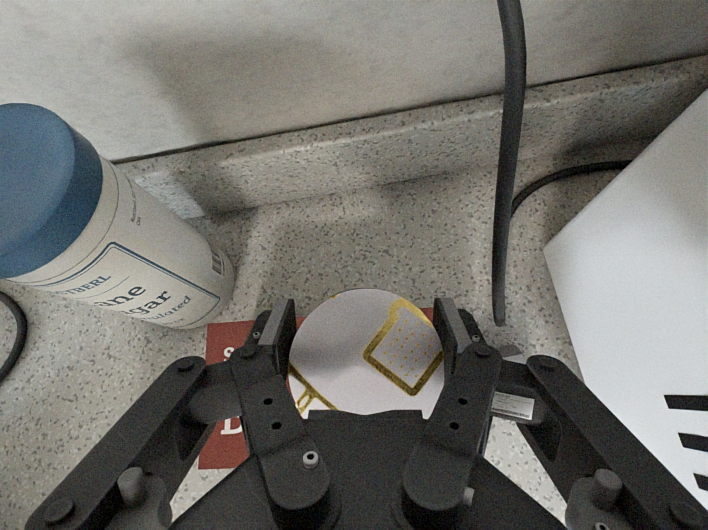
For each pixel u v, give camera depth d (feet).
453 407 0.322
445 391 0.340
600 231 0.680
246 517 0.260
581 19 0.730
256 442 0.293
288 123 0.886
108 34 0.629
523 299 0.945
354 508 0.264
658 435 0.616
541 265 0.966
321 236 1.050
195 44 0.667
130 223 0.629
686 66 0.837
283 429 0.304
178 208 1.042
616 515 0.278
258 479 0.286
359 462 0.298
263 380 0.359
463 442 0.289
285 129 0.904
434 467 0.261
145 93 0.750
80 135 0.563
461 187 1.053
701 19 0.771
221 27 0.644
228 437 0.711
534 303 0.939
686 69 0.835
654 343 0.590
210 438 0.714
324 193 1.076
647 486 0.272
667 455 0.602
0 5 0.565
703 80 0.845
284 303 0.535
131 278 0.677
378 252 1.020
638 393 0.649
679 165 0.489
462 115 0.856
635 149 1.036
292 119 0.876
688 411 0.543
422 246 1.012
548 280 0.953
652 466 0.286
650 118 0.954
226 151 0.889
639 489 0.270
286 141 0.881
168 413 0.344
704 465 0.530
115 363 0.998
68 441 0.949
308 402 0.484
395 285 0.988
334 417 0.345
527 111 0.861
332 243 1.041
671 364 0.561
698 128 0.454
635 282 0.610
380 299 0.496
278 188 1.018
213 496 0.275
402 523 0.251
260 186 0.997
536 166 1.050
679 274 0.519
